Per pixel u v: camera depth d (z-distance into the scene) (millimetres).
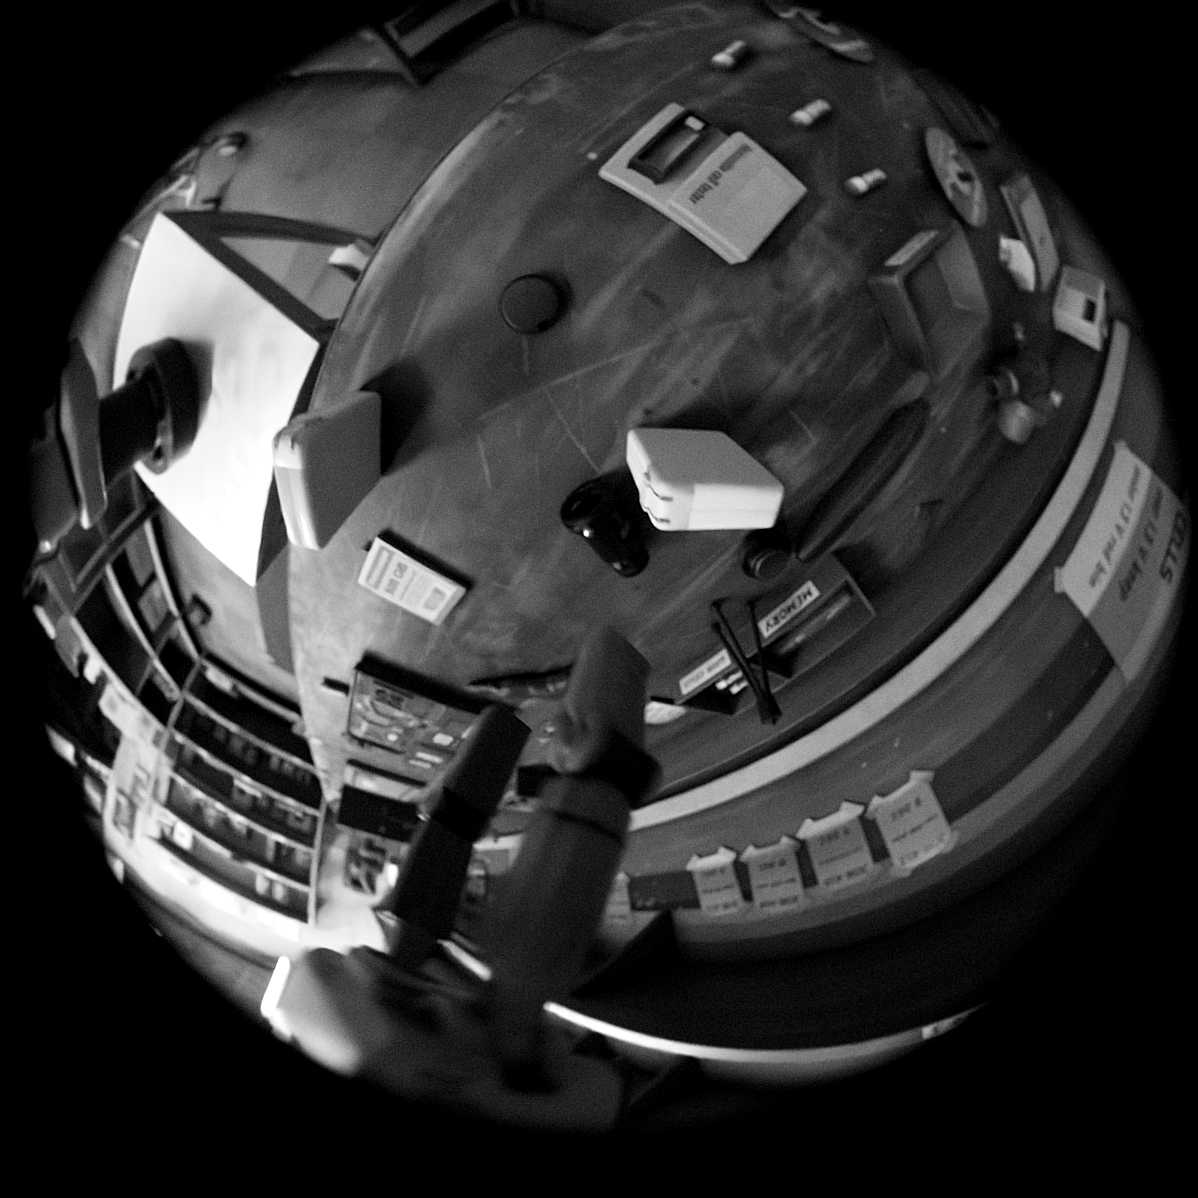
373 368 177
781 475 267
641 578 322
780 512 291
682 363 205
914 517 313
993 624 244
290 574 269
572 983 232
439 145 349
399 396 193
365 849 1157
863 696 376
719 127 88
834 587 310
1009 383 139
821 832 308
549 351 193
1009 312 129
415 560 272
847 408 230
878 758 310
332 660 365
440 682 405
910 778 254
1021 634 199
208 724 1196
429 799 64
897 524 320
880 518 311
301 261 452
